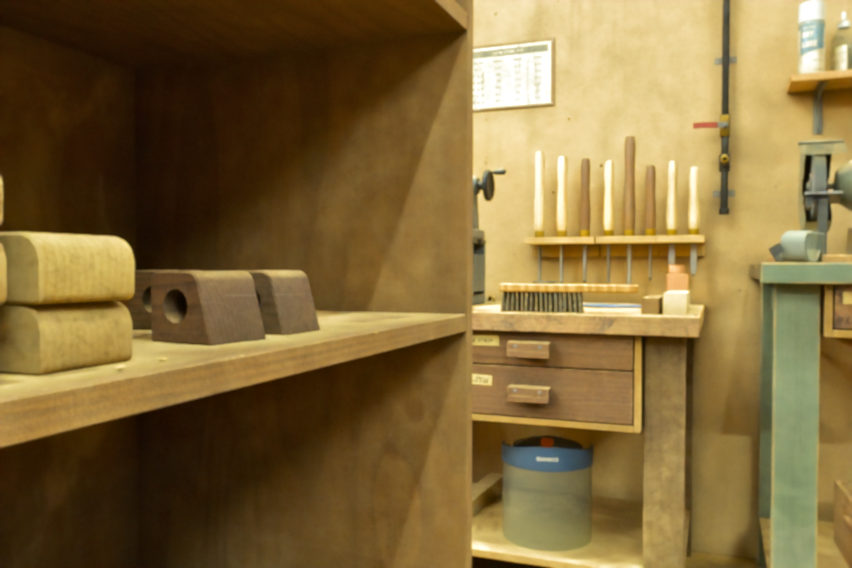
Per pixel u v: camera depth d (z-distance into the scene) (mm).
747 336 2171
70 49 838
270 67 858
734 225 2177
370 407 821
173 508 923
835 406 2092
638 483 2293
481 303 2207
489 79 2434
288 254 855
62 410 299
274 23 749
